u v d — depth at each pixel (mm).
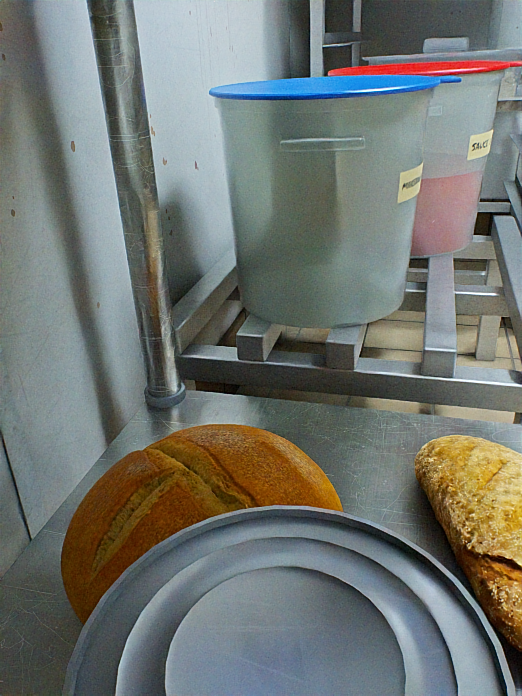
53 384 614
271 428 659
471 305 953
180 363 804
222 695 212
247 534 279
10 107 522
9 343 544
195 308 841
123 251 734
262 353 764
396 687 212
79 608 412
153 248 626
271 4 1275
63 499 650
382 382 738
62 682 407
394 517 529
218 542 275
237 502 416
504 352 1316
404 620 235
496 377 711
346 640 228
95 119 652
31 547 518
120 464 479
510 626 395
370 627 233
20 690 404
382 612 237
